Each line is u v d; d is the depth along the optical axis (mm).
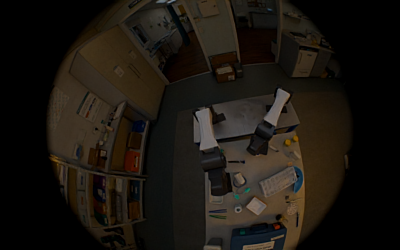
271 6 1857
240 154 699
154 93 2134
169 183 1572
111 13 622
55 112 454
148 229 1242
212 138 358
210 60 2087
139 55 1638
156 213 1379
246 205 507
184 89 2406
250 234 351
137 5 721
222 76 1967
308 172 908
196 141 869
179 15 4235
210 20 1230
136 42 1471
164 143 1940
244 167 652
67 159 604
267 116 383
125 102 1452
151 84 2045
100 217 713
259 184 567
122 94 1358
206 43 1698
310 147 1031
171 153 1801
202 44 1711
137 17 1821
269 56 2057
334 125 877
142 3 714
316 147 976
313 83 1338
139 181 1595
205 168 325
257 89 1771
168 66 3331
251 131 752
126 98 1458
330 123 939
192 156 1655
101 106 1353
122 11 710
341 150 655
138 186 1545
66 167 441
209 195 618
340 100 874
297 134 1204
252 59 2175
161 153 1869
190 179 1503
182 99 2276
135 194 1486
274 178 495
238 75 1976
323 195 594
